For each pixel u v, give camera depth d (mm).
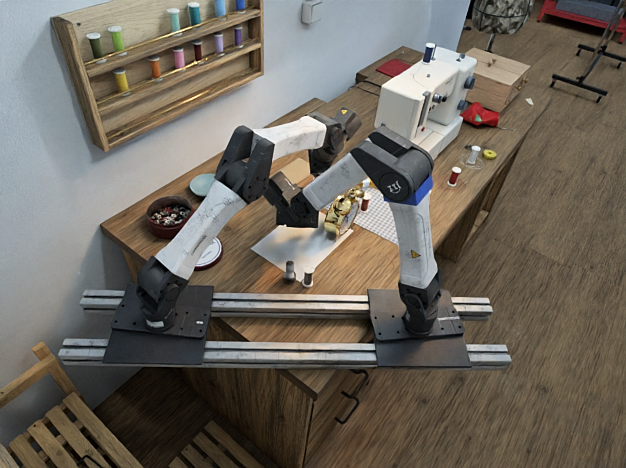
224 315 999
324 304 996
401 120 1255
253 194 872
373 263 1146
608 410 1674
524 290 2076
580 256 2258
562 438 1589
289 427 1178
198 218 855
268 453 1462
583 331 1928
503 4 1975
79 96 956
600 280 2148
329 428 1424
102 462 1149
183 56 1103
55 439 1182
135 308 940
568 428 1616
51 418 1220
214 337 1162
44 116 935
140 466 1148
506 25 2038
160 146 1239
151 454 1475
